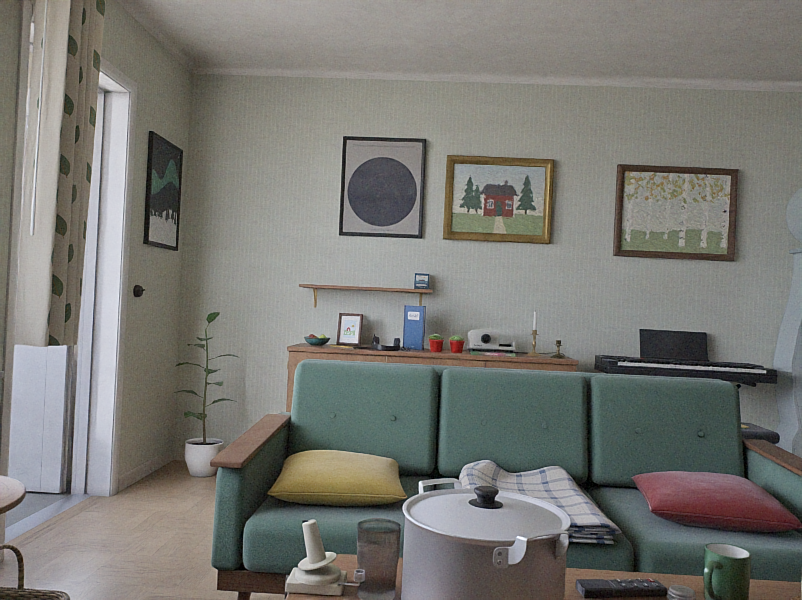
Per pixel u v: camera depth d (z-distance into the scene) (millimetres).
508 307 4127
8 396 2508
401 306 4156
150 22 3564
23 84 2514
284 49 3888
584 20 3327
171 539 2823
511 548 961
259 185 4204
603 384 2393
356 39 3694
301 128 4196
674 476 2079
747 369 3711
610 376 2426
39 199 2366
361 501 1947
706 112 4088
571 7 3192
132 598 2257
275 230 4196
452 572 981
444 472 2350
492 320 4130
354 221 4158
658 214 4073
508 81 4141
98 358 3390
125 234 3406
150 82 3641
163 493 3476
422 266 4153
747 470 2328
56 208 2373
